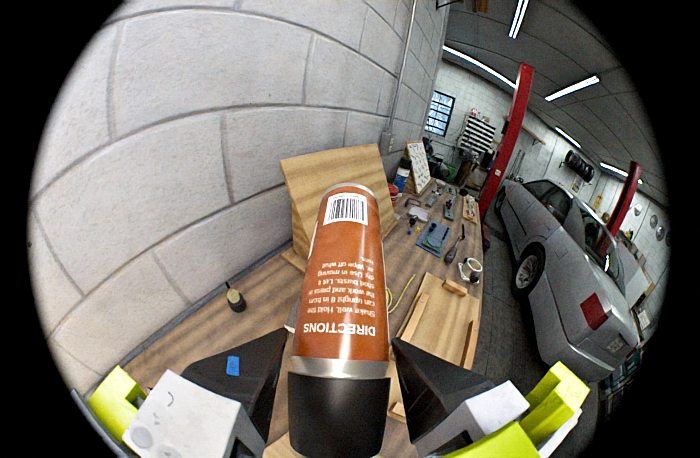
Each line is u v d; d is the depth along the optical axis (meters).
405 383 0.065
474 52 1.994
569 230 0.962
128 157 0.123
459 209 1.030
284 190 0.473
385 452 0.165
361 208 0.140
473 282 0.528
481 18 0.882
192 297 0.328
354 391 0.059
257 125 0.311
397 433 0.199
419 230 0.756
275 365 0.058
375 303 0.094
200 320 0.311
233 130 0.273
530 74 1.136
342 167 0.495
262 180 0.395
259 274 0.460
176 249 0.263
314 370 0.068
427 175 1.266
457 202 1.120
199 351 0.255
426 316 0.419
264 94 0.282
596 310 0.354
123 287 0.158
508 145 1.981
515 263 2.145
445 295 0.480
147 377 0.142
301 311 0.095
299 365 0.073
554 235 1.154
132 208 0.157
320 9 0.215
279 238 0.543
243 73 0.219
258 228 0.451
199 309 0.331
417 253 0.633
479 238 0.796
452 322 0.407
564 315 0.646
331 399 0.056
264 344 0.065
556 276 0.921
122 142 0.103
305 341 0.078
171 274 0.264
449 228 0.808
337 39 0.314
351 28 0.314
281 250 0.576
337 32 0.297
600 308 0.323
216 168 0.282
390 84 0.631
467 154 4.173
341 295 0.091
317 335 0.078
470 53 2.118
